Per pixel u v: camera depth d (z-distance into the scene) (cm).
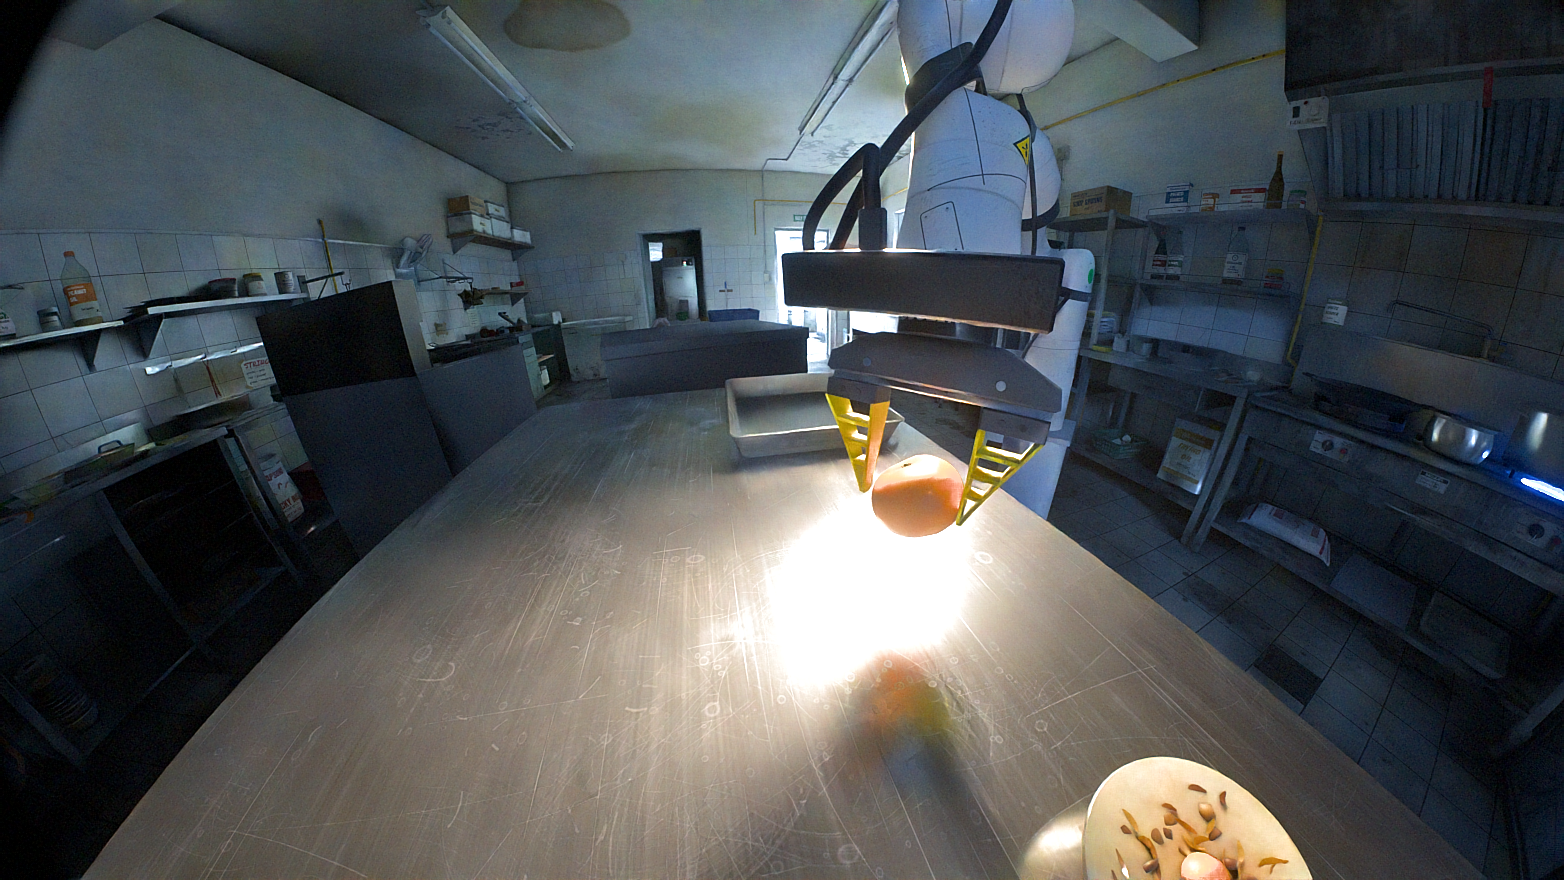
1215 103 127.3
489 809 13.7
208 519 82.1
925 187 18.0
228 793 8.8
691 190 480.8
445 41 135.2
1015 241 17.7
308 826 9.7
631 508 42.4
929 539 36.6
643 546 35.9
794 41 206.1
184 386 83.9
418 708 17.8
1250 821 9.3
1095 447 204.6
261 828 8.4
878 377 23.4
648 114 296.3
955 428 296.4
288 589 109.3
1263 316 135.3
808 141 392.3
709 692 21.9
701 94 271.7
